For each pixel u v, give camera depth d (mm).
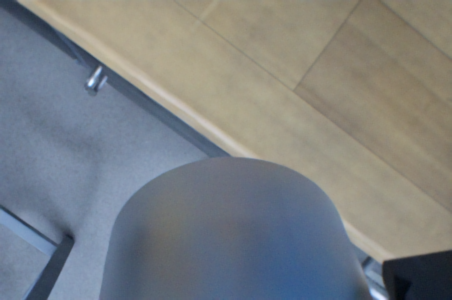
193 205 73
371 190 196
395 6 180
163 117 733
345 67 184
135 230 77
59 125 1064
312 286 59
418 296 58
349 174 194
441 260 62
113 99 1052
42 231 1119
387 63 184
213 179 77
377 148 192
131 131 1068
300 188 78
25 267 1139
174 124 713
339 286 61
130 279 68
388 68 185
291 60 184
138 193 86
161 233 71
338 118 189
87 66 820
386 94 187
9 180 1091
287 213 70
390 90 187
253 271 60
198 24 181
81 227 1118
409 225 199
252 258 62
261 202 71
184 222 70
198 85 186
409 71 185
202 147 799
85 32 181
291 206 72
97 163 1084
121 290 68
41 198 1101
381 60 184
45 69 1037
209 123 189
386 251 202
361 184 195
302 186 79
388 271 66
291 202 73
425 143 191
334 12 180
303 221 70
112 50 183
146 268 67
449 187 196
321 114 188
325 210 77
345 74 185
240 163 79
